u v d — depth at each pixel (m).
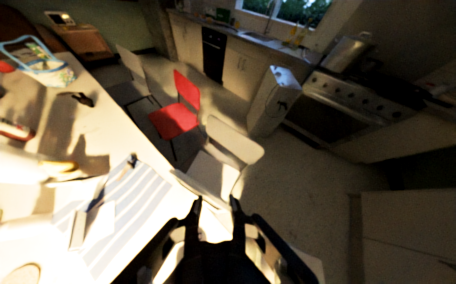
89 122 0.559
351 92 0.985
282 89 0.902
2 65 0.669
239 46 1.517
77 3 1.706
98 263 0.299
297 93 0.921
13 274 0.270
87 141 0.499
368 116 0.998
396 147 1.094
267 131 1.445
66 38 1.808
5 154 0.301
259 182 1.197
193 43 2.034
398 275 0.657
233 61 1.716
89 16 1.851
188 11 1.866
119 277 0.062
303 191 1.199
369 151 1.259
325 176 1.342
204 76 2.440
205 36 1.760
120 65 2.259
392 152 1.136
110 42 2.200
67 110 0.585
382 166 1.550
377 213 0.913
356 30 1.132
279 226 0.985
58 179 0.401
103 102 0.652
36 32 1.499
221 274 0.064
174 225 0.098
